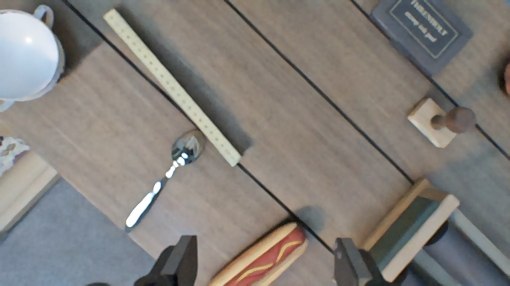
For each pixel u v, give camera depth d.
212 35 0.445
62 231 1.212
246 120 0.449
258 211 0.449
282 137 0.453
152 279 0.124
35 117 0.425
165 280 0.126
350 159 0.461
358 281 0.130
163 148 0.439
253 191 0.449
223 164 0.445
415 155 0.468
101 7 0.433
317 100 0.457
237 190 0.447
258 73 0.450
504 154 0.482
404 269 0.403
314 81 0.456
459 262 0.396
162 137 0.439
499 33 0.480
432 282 0.455
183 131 0.441
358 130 0.464
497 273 0.405
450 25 0.455
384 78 0.465
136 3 0.437
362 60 0.462
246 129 0.449
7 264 1.195
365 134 0.463
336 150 0.459
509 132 0.480
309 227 0.456
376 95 0.464
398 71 0.467
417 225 0.392
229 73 0.447
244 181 0.448
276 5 0.452
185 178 0.441
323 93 0.459
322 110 0.457
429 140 0.470
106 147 0.433
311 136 0.456
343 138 0.460
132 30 0.417
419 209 0.405
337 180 0.459
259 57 0.450
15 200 1.015
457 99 0.474
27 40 0.410
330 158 0.458
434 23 0.453
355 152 0.461
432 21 0.453
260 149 0.450
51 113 0.427
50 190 1.209
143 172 0.436
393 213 0.452
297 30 0.455
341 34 0.460
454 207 0.399
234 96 0.447
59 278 1.210
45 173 1.017
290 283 0.452
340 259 0.155
